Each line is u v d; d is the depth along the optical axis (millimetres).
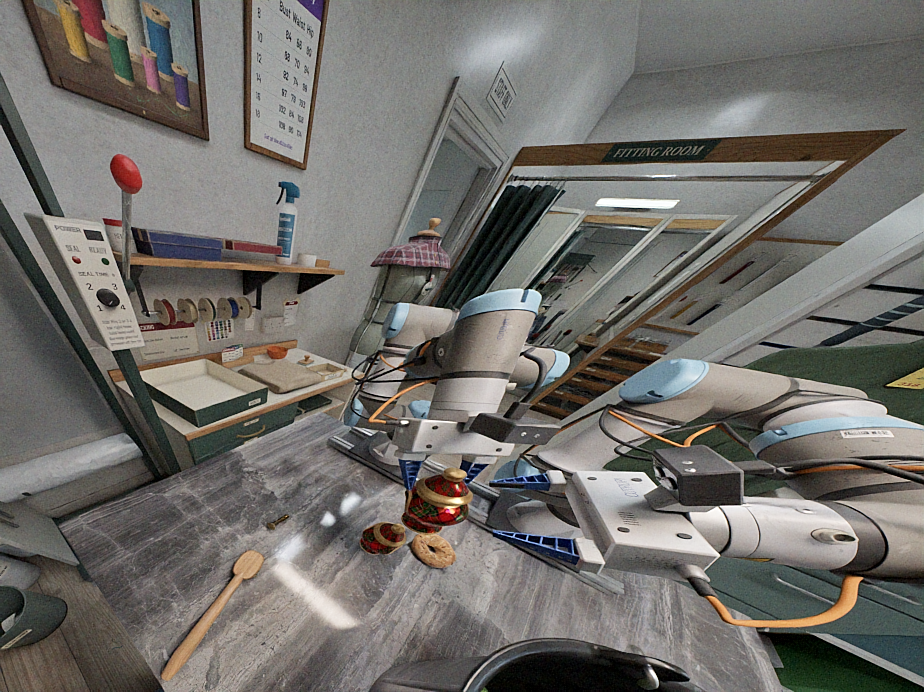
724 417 318
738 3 1326
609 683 225
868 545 150
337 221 1157
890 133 1063
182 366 1038
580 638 430
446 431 263
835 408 264
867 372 665
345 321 1755
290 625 399
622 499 219
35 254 657
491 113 1281
